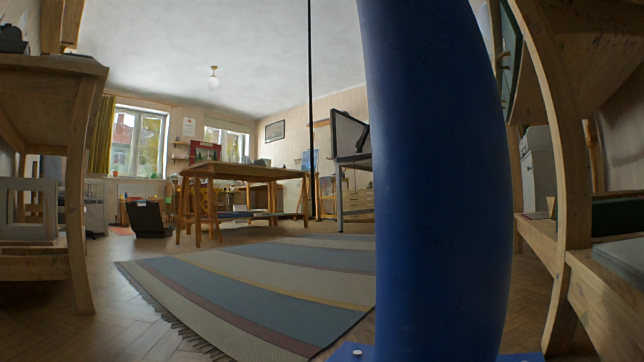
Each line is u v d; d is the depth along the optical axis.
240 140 6.334
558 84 0.291
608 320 0.117
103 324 0.429
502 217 0.160
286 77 4.284
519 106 0.803
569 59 0.401
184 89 4.216
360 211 3.043
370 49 0.215
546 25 0.285
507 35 0.489
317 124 5.020
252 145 6.413
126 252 1.376
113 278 0.812
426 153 0.172
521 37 0.406
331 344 0.499
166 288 0.795
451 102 0.165
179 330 0.505
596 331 0.136
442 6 0.168
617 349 0.078
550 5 0.321
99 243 1.579
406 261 0.181
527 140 1.250
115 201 3.577
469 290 0.155
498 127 0.167
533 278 0.682
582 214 0.271
